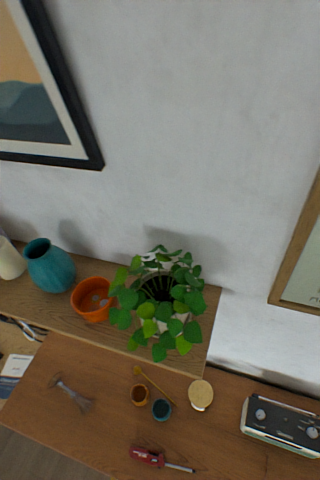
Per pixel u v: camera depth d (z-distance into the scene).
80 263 0.703
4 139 0.463
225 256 0.530
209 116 0.332
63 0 0.289
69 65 0.341
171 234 0.532
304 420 0.803
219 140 0.351
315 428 0.788
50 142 0.433
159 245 0.517
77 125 0.377
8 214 0.686
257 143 0.338
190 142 0.367
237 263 0.534
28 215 0.657
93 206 0.546
